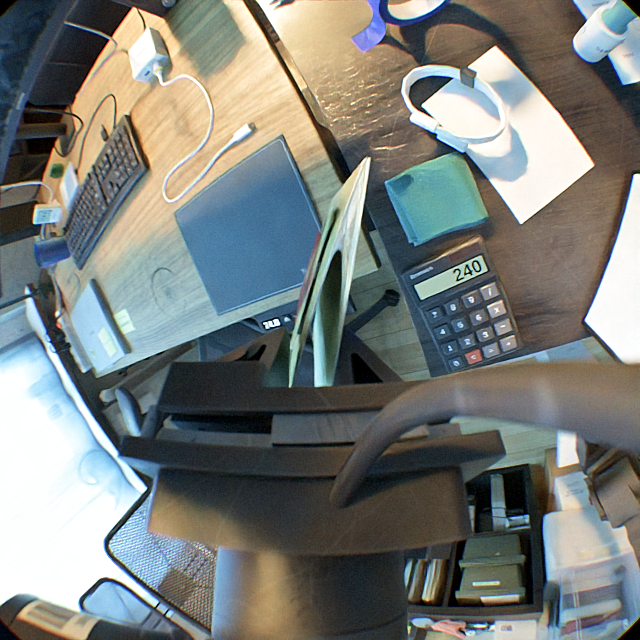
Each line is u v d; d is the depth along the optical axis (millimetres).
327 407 71
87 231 518
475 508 1162
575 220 221
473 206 253
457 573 898
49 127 403
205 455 63
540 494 1163
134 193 439
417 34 204
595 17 87
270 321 466
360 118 270
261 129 314
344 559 51
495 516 916
